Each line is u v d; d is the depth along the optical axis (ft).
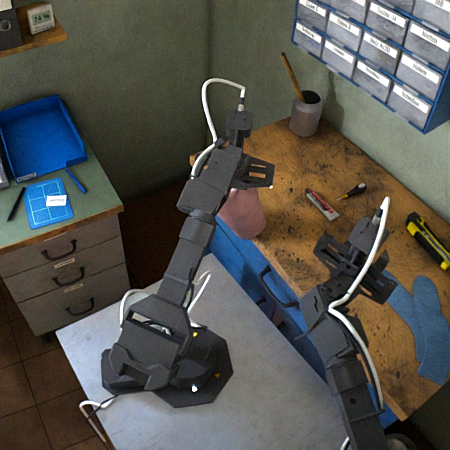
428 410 3.893
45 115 5.477
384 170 3.889
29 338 5.439
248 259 3.875
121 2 5.406
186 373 2.735
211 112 7.011
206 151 2.491
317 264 3.129
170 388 2.847
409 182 3.666
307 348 3.284
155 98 6.475
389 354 2.478
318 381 2.834
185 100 6.775
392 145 3.760
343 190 3.725
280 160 4.078
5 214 4.189
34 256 4.274
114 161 6.750
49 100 5.507
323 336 1.756
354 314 2.757
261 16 5.073
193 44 6.278
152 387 1.814
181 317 1.948
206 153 2.494
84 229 4.399
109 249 4.763
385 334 2.601
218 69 6.398
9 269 4.208
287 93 5.048
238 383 2.879
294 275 3.067
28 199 4.345
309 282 3.008
